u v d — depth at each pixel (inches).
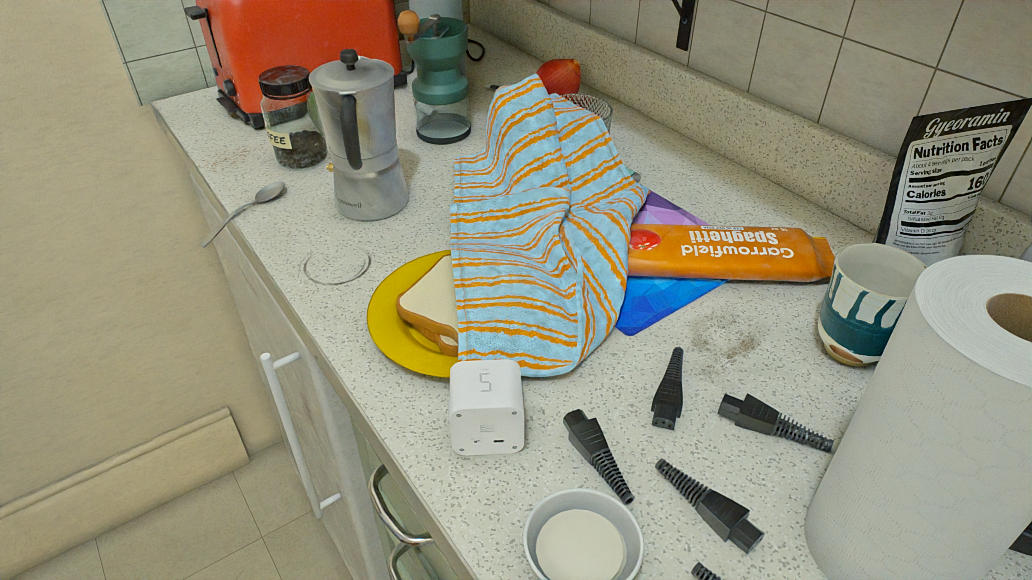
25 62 39.85
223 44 38.27
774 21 32.95
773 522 20.86
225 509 62.16
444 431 23.65
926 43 27.68
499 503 21.48
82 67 41.60
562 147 34.72
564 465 22.53
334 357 26.43
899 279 24.95
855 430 17.41
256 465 65.74
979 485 14.71
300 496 63.08
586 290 27.09
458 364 22.84
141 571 57.77
